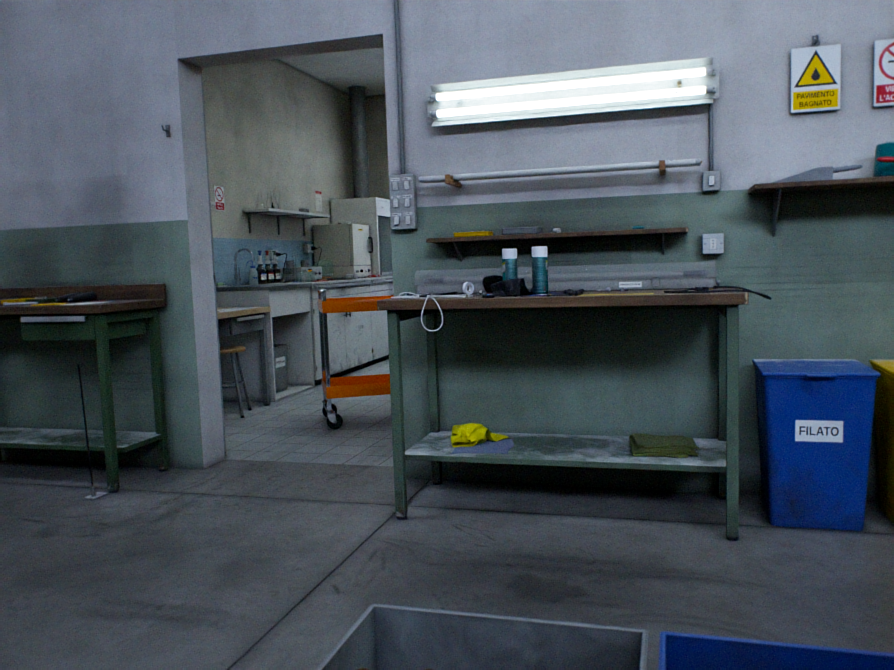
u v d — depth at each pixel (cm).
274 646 213.7
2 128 419.7
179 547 292.5
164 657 209.7
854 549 268.3
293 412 555.1
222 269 638.6
